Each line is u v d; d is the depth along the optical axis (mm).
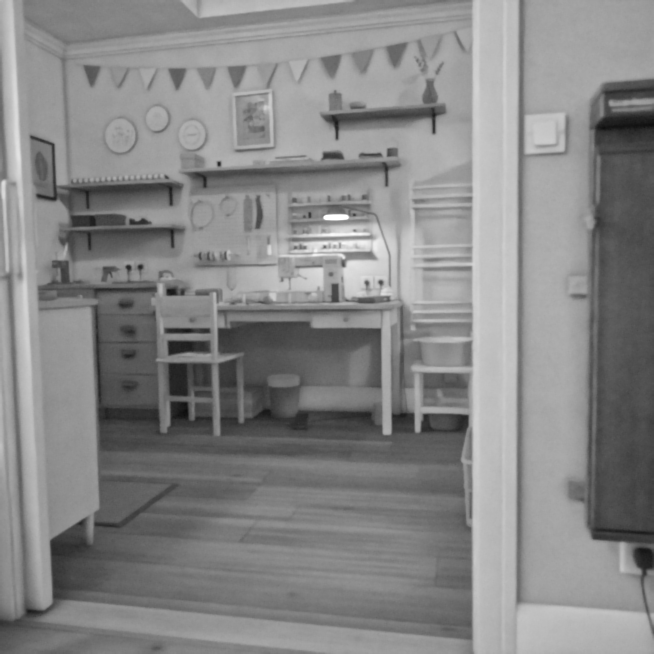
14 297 1692
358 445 3462
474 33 1364
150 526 2360
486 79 1355
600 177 1244
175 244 4557
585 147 1334
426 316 4222
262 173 4384
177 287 4090
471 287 4147
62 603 1801
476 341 1410
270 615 1717
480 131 1365
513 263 1366
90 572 1992
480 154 1368
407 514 2436
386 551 2108
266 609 1749
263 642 1589
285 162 4119
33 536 1735
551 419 1389
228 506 2556
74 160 4675
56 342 1984
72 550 2159
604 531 1299
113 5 3944
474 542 1445
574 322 1364
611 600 1390
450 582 1885
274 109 4334
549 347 1379
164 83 4485
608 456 1282
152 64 4493
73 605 1789
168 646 1579
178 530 2317
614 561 1383
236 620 1694
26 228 1680
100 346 4189
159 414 4199
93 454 2182
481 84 1357
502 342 1388
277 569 1990
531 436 1400
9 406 1688
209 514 2471
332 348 4372
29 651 1567
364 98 4201
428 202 4164
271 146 4325
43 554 1746
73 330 2071
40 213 4381
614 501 1286
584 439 1377
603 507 1291
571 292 1346
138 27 4290
